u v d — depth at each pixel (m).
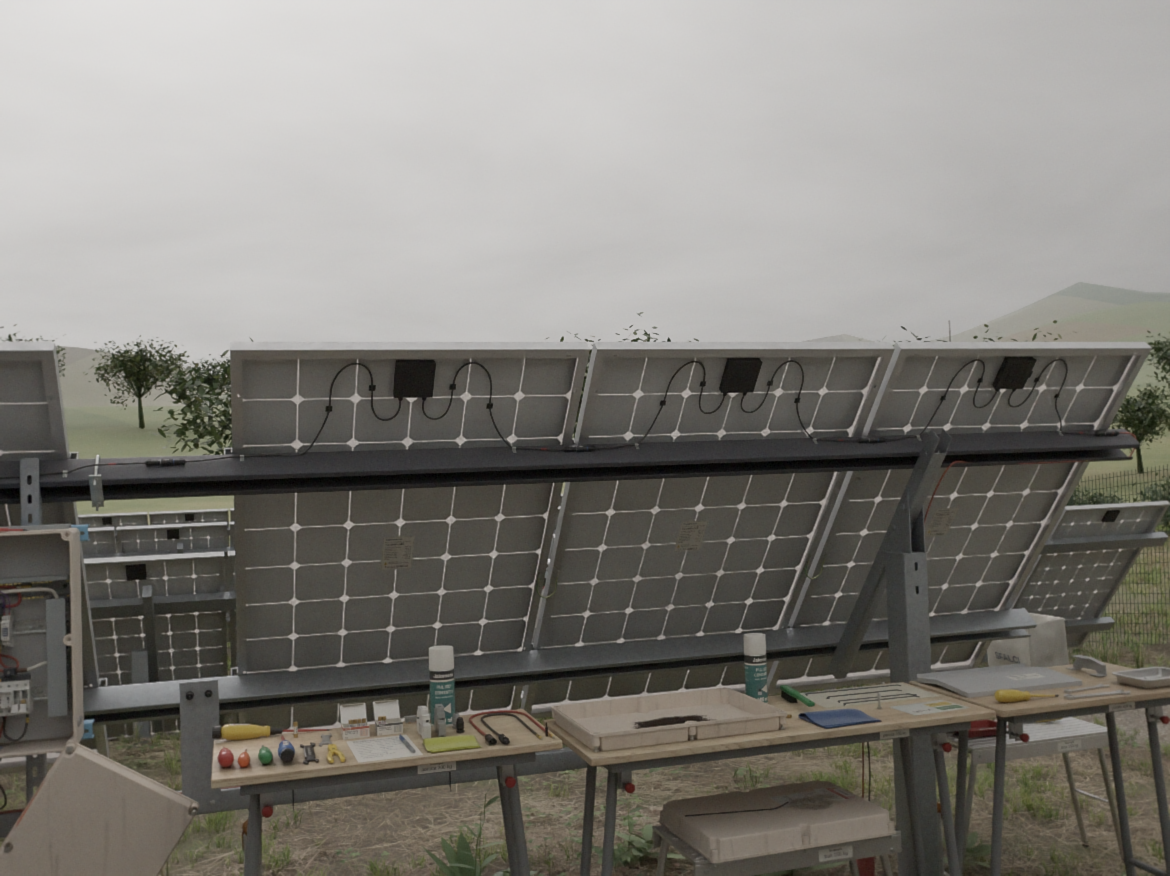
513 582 3.760
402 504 3.426
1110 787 3.994
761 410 3.571
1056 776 5.099
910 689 3.328
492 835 4.491
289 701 3.675
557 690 4.172
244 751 2.660
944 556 4.278
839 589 4.236
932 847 3.729
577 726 2.839
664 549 3.851
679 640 4.090
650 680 4.280
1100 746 3.937
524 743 2.646
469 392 3.233
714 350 3.322
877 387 3.586
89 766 2.692
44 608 2.827
